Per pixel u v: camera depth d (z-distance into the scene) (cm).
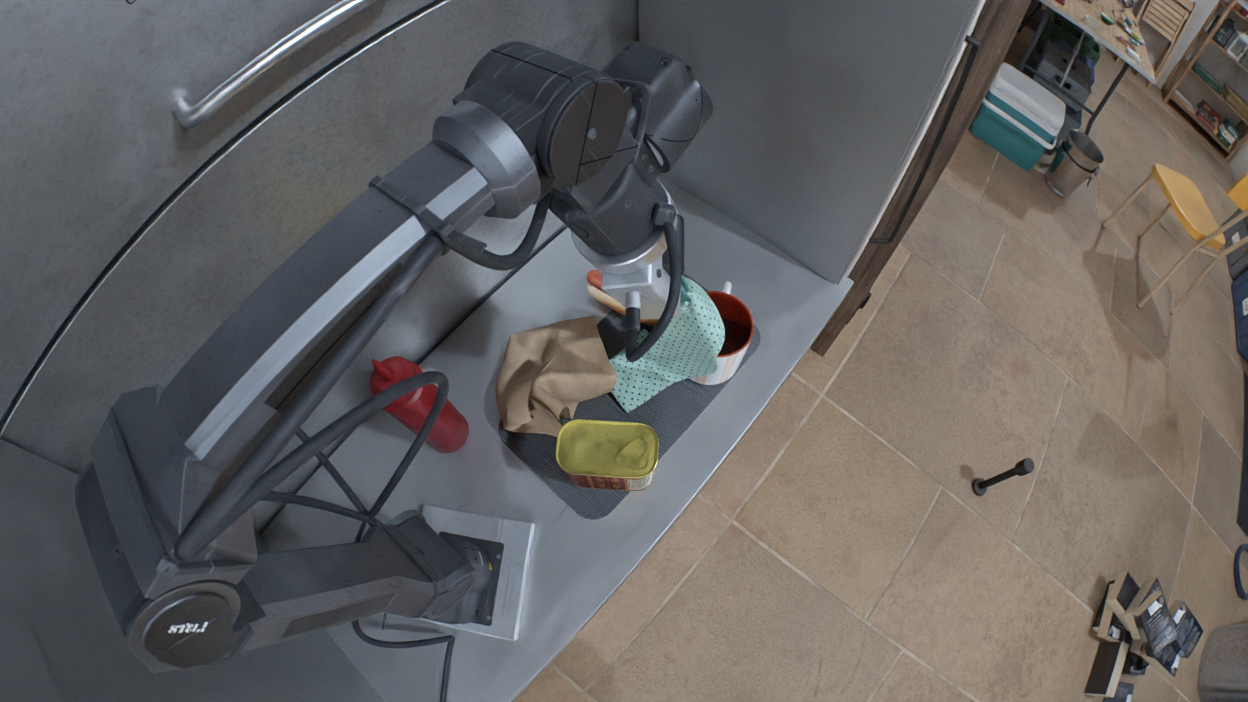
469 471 58.9
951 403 135.5
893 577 115.5
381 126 39.8
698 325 50.1
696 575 119.0
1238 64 156.2
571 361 62.3
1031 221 167.2
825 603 113.9
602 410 61.6
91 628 18.5
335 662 45.5
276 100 30.0
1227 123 196.6
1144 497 114.9
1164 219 173.1
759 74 51.3
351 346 15.1
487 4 39.4
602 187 25.0
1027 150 172.5
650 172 29.0
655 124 26.3
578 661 110.4
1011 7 45.8
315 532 55.5
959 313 148.8
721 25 49.2
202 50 22.5
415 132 43.3
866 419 134.8
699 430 60.4
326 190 39.2
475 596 48.4
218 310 36.0
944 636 106.7
